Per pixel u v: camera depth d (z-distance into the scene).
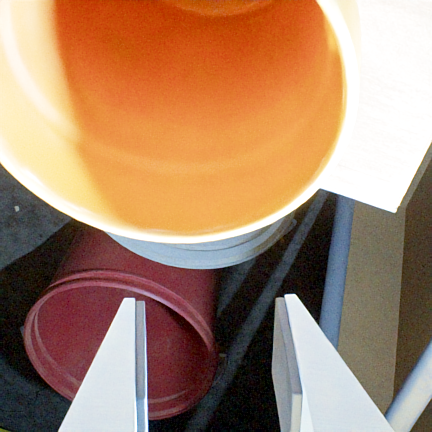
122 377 0.215
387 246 1.605
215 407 2.115
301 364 0.219
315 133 0.414
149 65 0.477
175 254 1.536
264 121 0.443
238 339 1.987
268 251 1.844
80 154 0.442
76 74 0.452
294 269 1.860
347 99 0.375
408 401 0.848
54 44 0.445
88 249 1.670
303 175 0.406
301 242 1.820
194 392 1.716
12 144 0.420
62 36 0.450
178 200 0.438
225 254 1.522
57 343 1.766
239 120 0.452
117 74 0.467
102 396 0.210
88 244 1.684
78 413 0.205
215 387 2.078
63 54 0.449
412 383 0.838
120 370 0.217
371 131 0.540
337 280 1.340
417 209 1.601
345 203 1.446
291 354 0.225
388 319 1.500
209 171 0.444
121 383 0.213
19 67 0.428
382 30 0.504
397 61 0.513
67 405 2.185
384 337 1.474
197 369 1.747
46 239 1.909
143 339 0.228
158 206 0.436
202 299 1.662
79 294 1.843
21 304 2.023
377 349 1.455
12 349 2.106
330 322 1.287
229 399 2.094
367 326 1.480
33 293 1.999
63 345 1.778
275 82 0.452
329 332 1.275
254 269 1.874
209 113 0.462
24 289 1.996
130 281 1.591
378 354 1.449
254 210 0.418
